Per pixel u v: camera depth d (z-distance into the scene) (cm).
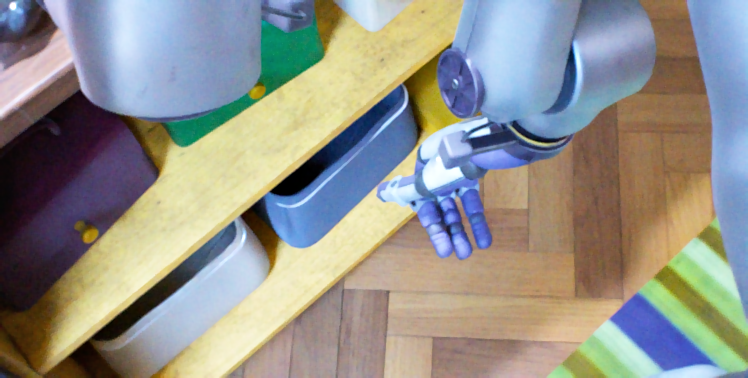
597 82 62.8
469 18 59.4
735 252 43.5
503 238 155.7
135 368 134.6
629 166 159.0
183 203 108.3
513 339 149.1
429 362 148.6
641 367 145.5
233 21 37.7
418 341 150.1
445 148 65.7
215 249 147.7
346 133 153.9
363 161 139.4
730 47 41.5
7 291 98.4
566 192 158.0
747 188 41.6
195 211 107.8
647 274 151.6
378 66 113.4
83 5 36.7
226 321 143.3
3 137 67.7
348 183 140.5
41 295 104.6
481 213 86.6
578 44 61.5
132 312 144.7
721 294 149.0
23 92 66.7
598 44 62.0
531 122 68.6
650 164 158.8
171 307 129.4
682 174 157.7
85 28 37.1
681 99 163.1
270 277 145.5
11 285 98.3
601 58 62.2
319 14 116.8
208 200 108.2
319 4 117.4
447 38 114.4
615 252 153.4
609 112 163.1
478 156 75.0
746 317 44.1
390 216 148.0
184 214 107.8
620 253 153.2
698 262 151.2
